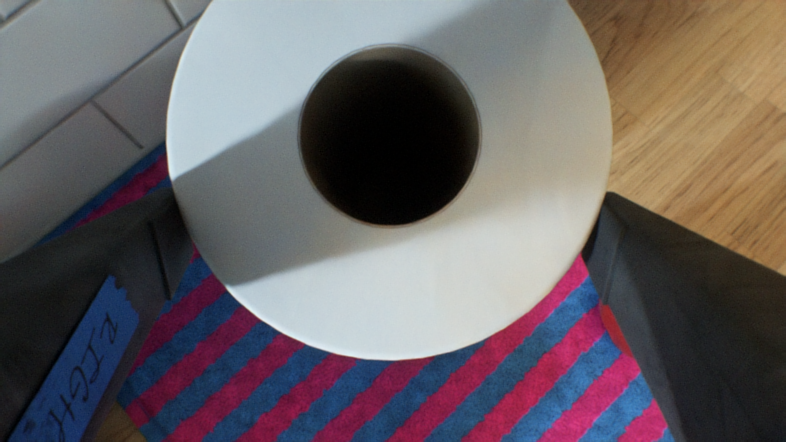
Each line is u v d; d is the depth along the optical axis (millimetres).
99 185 406
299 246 121
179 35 358
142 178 406
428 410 351
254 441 351
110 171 405
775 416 68
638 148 400
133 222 108
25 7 274
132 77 355
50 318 80
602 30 430
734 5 431
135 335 105
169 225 119
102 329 92
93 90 341
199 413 357
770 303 82
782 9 428
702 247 99
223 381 362
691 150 398
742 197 386
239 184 121
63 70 316
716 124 403
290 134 120
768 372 70
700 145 399
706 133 401
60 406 81
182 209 121
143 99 376
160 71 369
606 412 346
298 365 363
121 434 359
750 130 400
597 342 359
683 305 89
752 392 72
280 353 366
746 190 388
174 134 120
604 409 347
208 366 365
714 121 404
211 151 120
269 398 358
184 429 355
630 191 391
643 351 103
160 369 366
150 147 414
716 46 421
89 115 353
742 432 74
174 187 121
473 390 354
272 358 365
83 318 87
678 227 107
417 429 348
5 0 265
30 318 77
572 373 354
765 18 426
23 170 347
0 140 319
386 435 348
